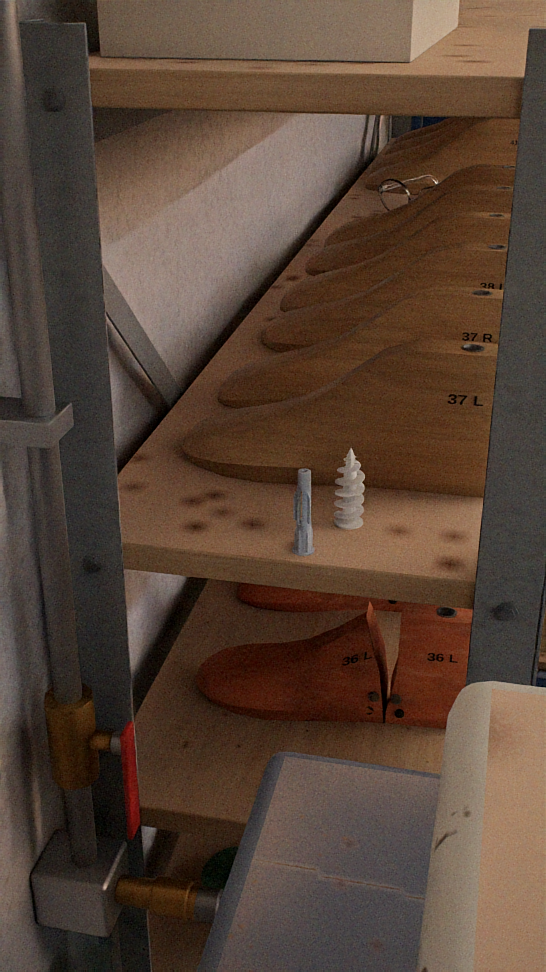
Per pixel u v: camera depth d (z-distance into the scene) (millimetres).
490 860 172
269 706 790
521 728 201
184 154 871
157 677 851
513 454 553
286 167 1256
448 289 779
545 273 511
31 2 581
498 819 180
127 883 706
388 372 669
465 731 202
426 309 773
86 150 534
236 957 420
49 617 618
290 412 697
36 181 547
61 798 740
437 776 514
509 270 514
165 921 886
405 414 671
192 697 828
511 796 185
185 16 554
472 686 215
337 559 617
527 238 505
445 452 672
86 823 686
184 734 789
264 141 1136
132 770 665
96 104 526
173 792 734
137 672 881
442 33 690
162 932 876
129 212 760
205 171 934
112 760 706
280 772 515
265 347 950
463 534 643
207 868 917
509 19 900
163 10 555
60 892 695
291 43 548
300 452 690
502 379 537
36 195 550
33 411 561
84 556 640
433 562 613
